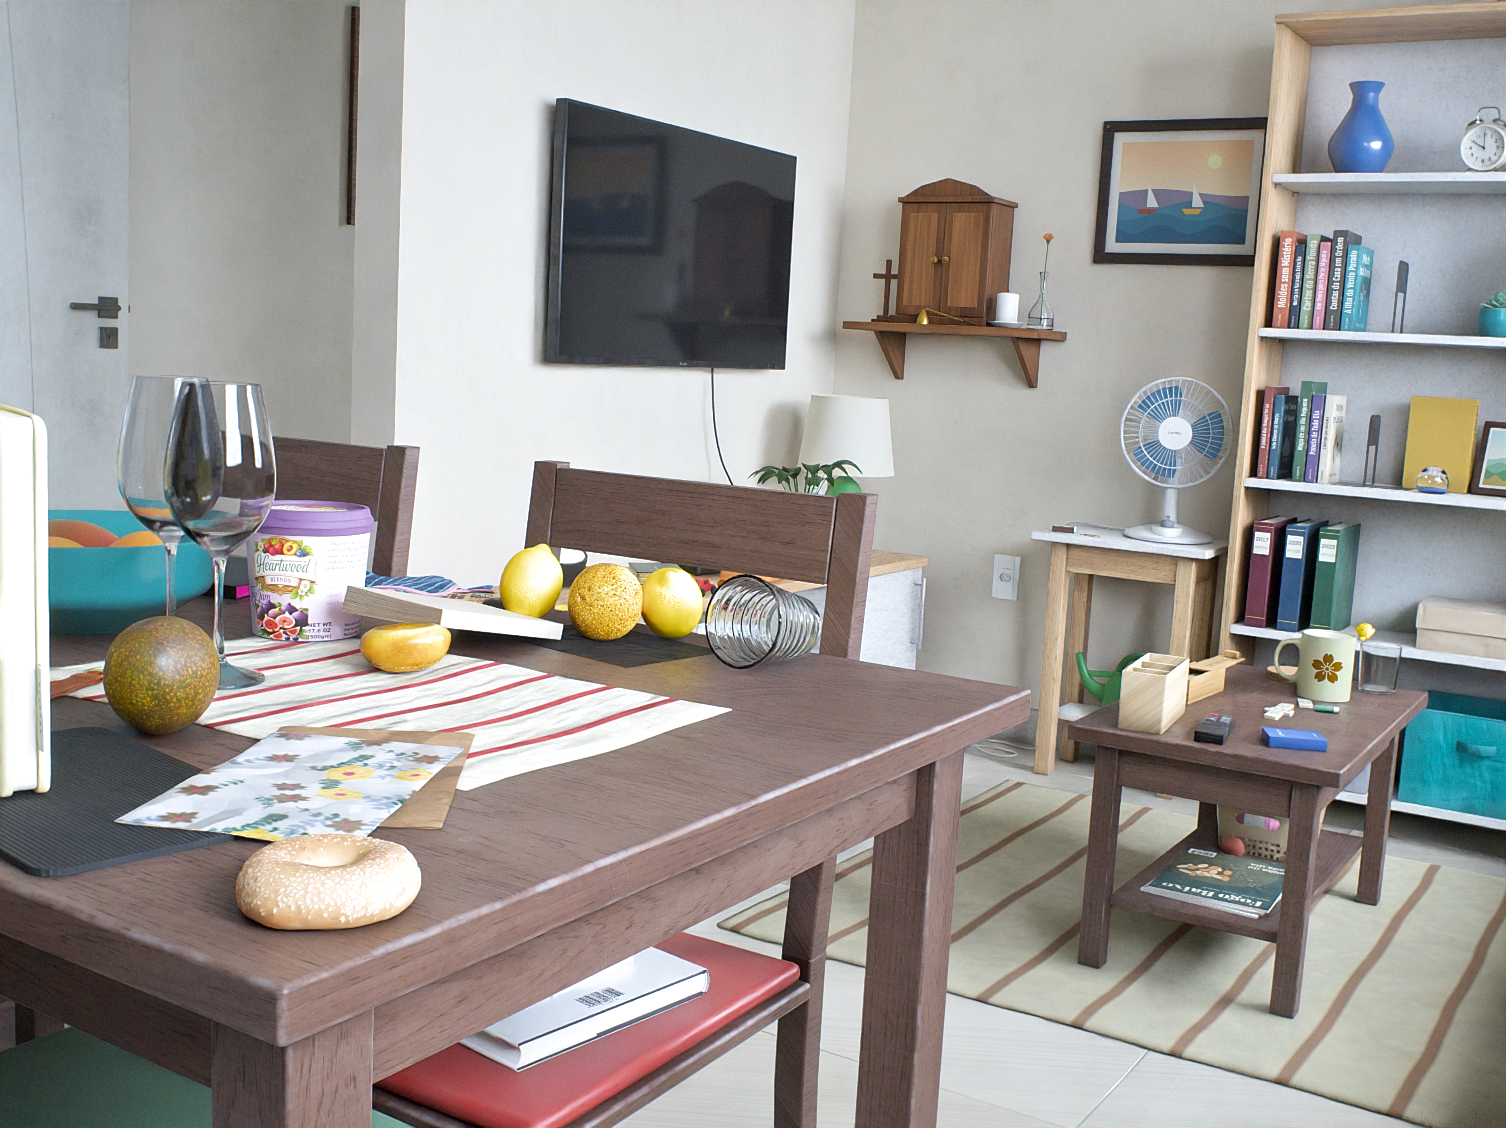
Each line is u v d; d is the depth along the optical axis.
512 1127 1.189
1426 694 3.093
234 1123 0.746
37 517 0.863
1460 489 3.573
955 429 4.370
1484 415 3.631
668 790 0.983
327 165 4.385
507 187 3.298
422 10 3.034
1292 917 2.538
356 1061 0.758
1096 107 4.078
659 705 1.205
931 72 4.315
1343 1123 2.213
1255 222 3.881
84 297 3.652
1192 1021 2.524
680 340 3.776
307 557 1.357
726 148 3.845
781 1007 1.481
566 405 3.548
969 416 4.344
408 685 1.230
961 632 4.413
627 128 3.508
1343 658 2.951
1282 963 2.553
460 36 3.129
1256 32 3.848
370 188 3.084
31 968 0.855
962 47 4.260
